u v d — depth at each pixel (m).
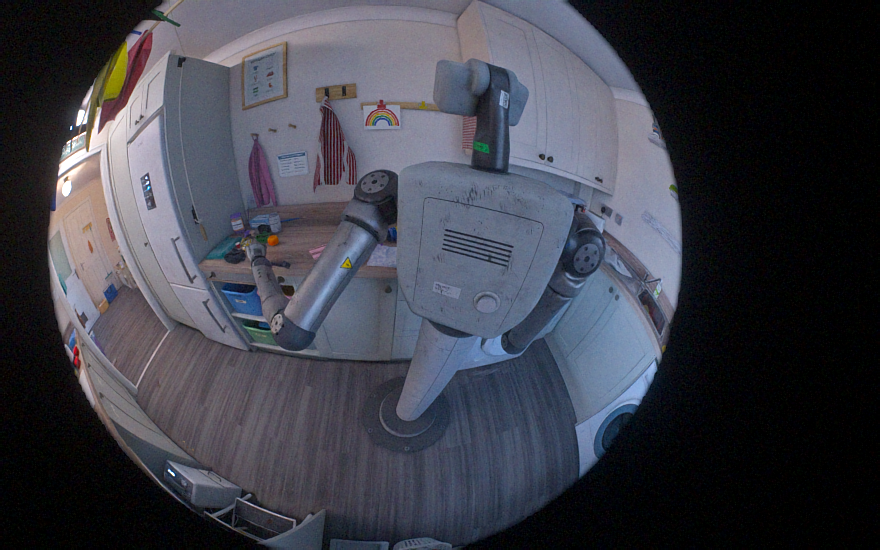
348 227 0.383
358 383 1.135
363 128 1.037
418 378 0.494
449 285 0.313
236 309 1.050
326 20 0.634
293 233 1.096
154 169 0.567
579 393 0.491
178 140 0.604
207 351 1.225
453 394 0.981
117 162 0.502
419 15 0.577
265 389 1.039
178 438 0.406
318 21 0.634
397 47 0.751
